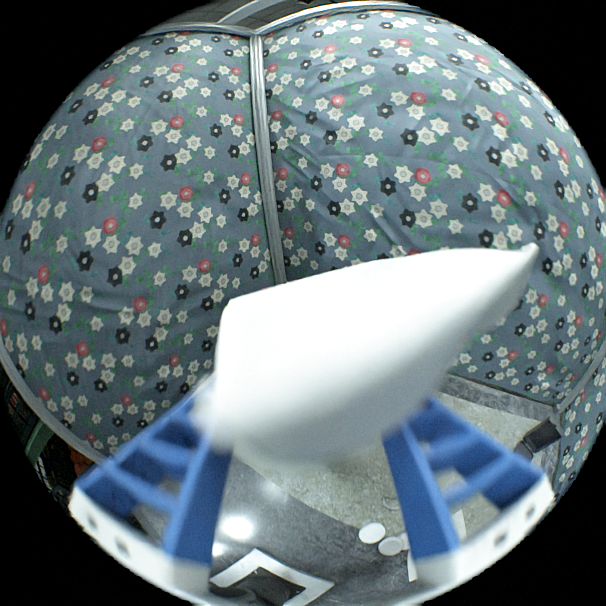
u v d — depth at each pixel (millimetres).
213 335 393
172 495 189
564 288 135
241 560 106
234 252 382
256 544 143
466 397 309
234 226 362
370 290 60
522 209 150
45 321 103
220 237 340
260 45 150
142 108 120
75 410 142
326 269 424
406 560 88
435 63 85
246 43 140
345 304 53
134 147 152
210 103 202
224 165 291
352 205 320
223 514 182
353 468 249
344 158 276
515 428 207
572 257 104
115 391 224
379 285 64
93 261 165
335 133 255
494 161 145
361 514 182
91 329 181
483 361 305
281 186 373
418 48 73
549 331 181
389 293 54
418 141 197
